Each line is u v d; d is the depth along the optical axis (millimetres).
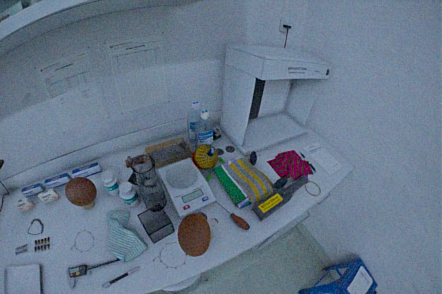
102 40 460
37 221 500
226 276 1083
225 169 655
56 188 625
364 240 687
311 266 1050
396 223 473
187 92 757
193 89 758
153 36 525
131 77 601
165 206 582
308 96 786
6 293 252
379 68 424
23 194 557
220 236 501
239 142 756
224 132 858
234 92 664
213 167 709
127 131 760
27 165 597
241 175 624
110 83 582
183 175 606
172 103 764
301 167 685
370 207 648
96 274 399
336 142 815
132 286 387
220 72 749
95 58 492
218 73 749
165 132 837
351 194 775
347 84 630
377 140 557
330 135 844
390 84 401
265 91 822
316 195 583
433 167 261
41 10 151
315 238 1127
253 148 747
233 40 653
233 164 658
